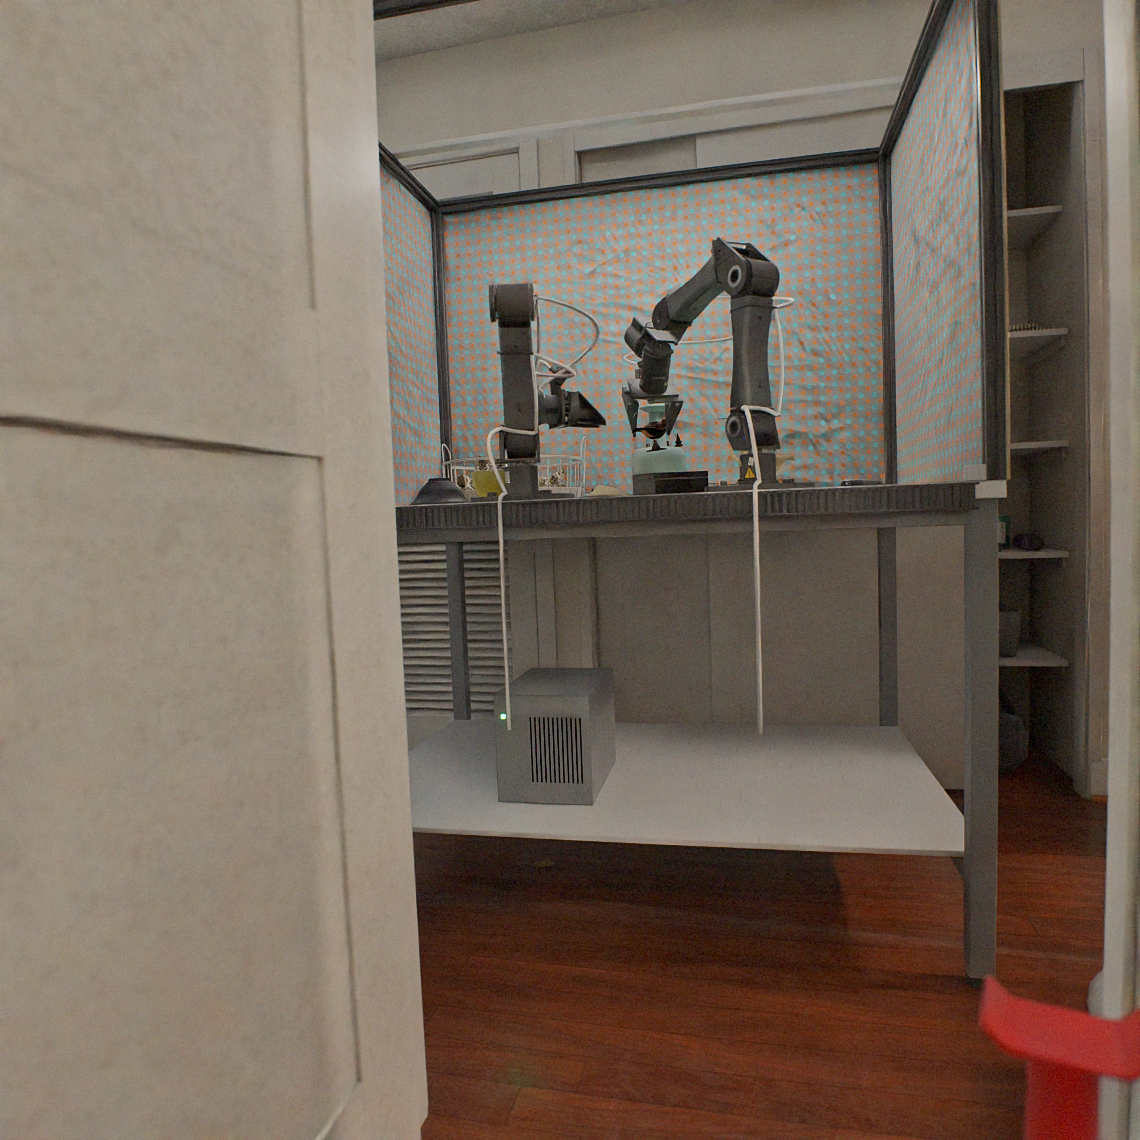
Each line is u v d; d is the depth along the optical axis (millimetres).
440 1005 1392
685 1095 1147
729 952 1530
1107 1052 476
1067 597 2440
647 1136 1071
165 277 603
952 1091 1127
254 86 727
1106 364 2156
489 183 2548
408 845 1091
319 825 813
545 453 2455
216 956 652
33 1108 479
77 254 522
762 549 2423
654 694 2572
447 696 2720
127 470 572
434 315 2465
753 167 2246
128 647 569
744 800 1703
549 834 1563
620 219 2357
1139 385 778
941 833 1482
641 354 1724
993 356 1294
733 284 1401
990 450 1299
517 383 1463
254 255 725
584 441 2213
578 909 1728
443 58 2552
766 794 1734
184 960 615
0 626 471
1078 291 2198
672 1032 1294
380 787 931
